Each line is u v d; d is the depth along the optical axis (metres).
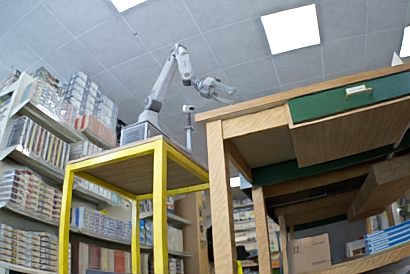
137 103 3.680
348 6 2.370
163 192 0.874
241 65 3.160
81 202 2.223
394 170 1.310
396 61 1.178
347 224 3.193
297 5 2.411
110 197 2.356
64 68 2.941
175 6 2.393
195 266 3.314
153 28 2.603
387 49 2.878
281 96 0.976
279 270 3.557
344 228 3.186
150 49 2.853
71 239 1.961
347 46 2.882
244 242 7.235
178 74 3.238
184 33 2.697
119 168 1.180
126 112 3.847
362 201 1.795
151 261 2.969
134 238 1.407
